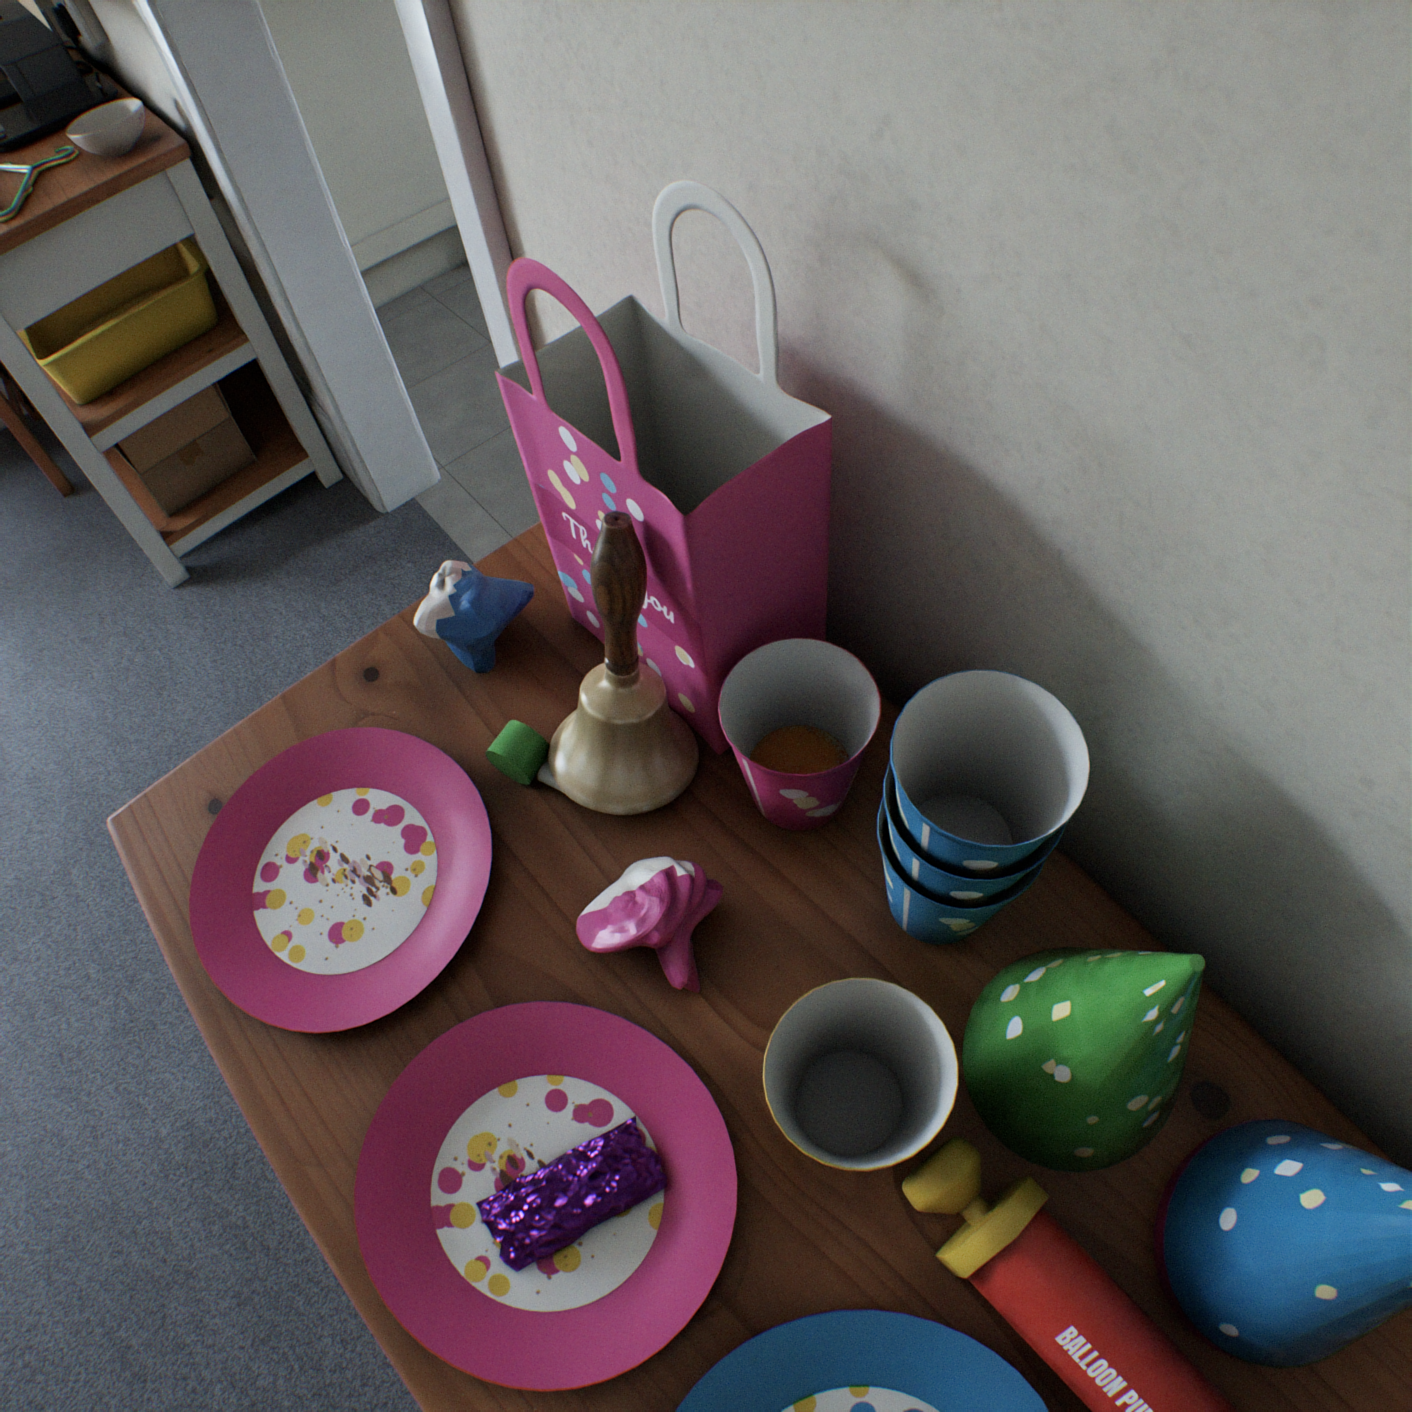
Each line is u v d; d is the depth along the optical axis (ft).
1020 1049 1.233
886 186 1.068
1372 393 0.732
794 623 1.603
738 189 1.293
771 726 1.636
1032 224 0.936
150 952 4.432
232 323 5.159
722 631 1.441
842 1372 1.118
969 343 1.133
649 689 1.544
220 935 1.539
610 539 1.303
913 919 1.391
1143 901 1.570
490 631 1.711
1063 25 0.746
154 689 5.370
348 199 6.405
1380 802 0.992
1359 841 1.055
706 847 1.612
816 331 1.369
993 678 1.186
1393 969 1.112
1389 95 0.573
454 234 7.412
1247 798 1.198
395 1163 1.322
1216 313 0.823
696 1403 1.087
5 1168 3.813
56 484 6.364
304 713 1.821
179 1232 3.658
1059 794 1.175
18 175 4.164
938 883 1.210
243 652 5.470
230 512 5.809
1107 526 1.134
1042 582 1.306
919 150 0.990
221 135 3.770
